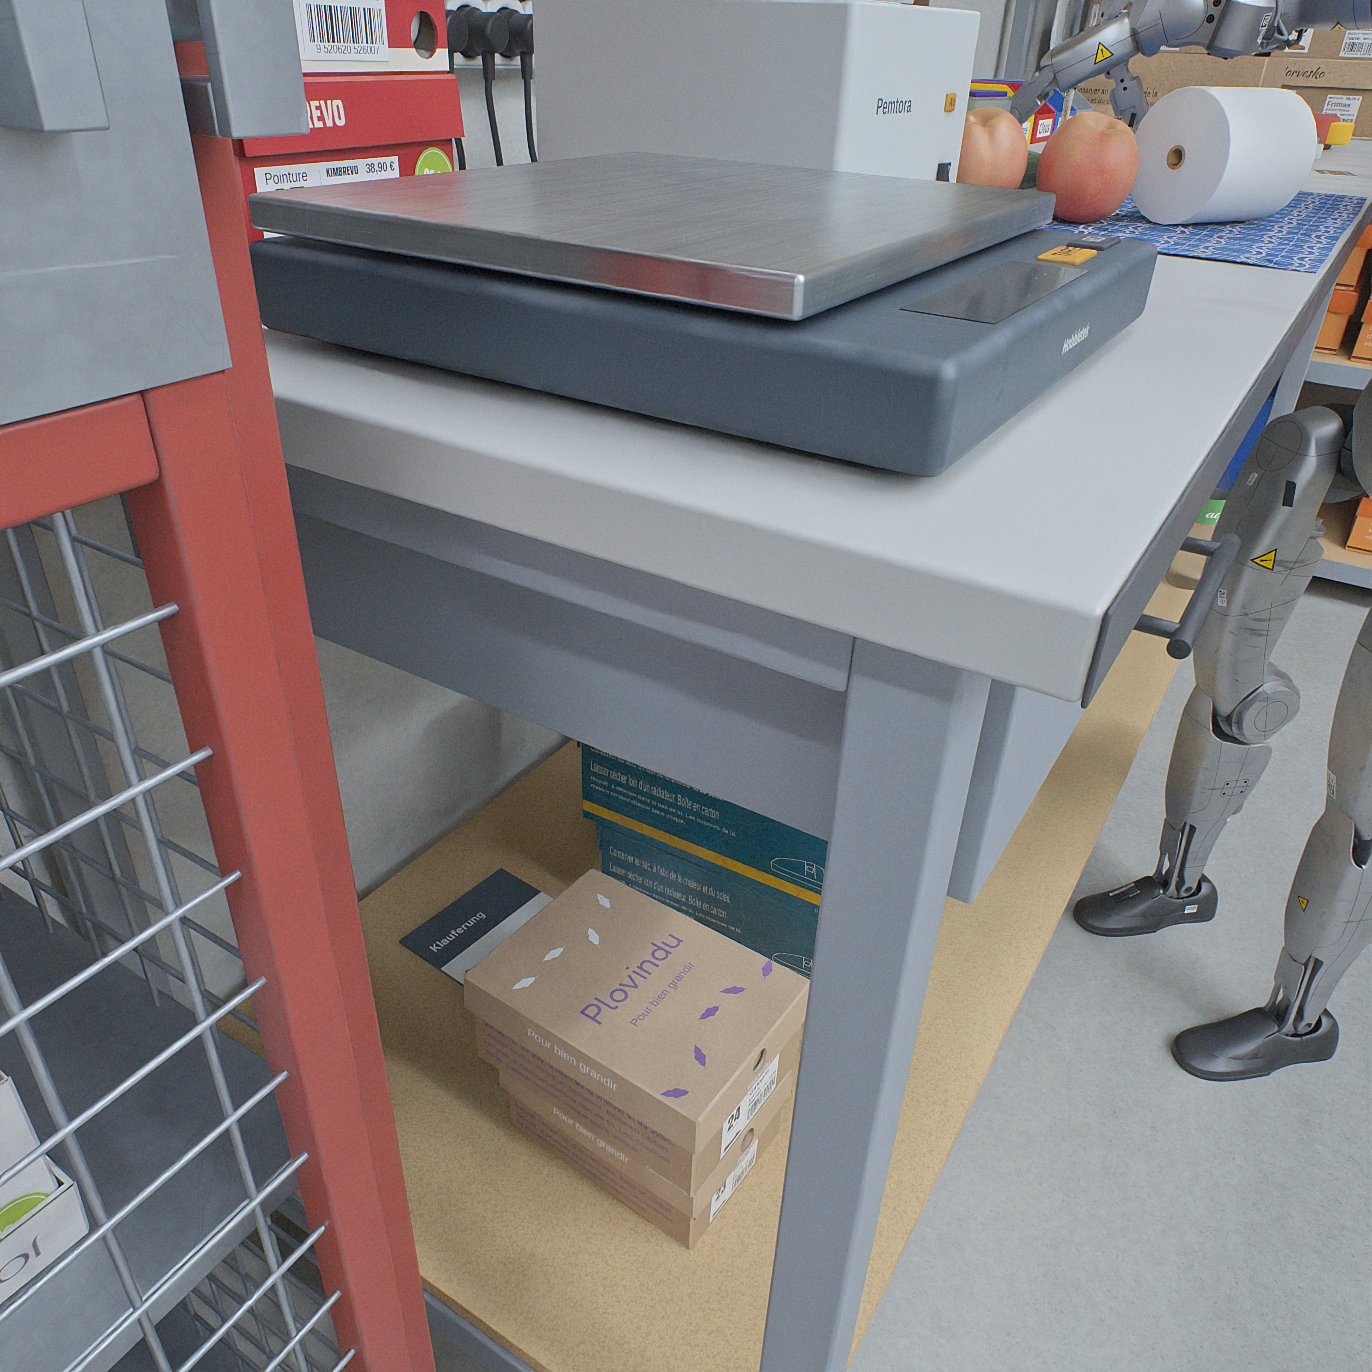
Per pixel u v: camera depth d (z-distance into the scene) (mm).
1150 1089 1241
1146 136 882
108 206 248
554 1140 909
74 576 281
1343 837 1102
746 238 394
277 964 377
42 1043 565
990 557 308
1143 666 1688
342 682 1104
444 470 389
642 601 405
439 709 1252
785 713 482
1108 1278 1049
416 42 587
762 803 513
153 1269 466
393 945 1126
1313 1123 1209
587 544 367
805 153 662
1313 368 2179
